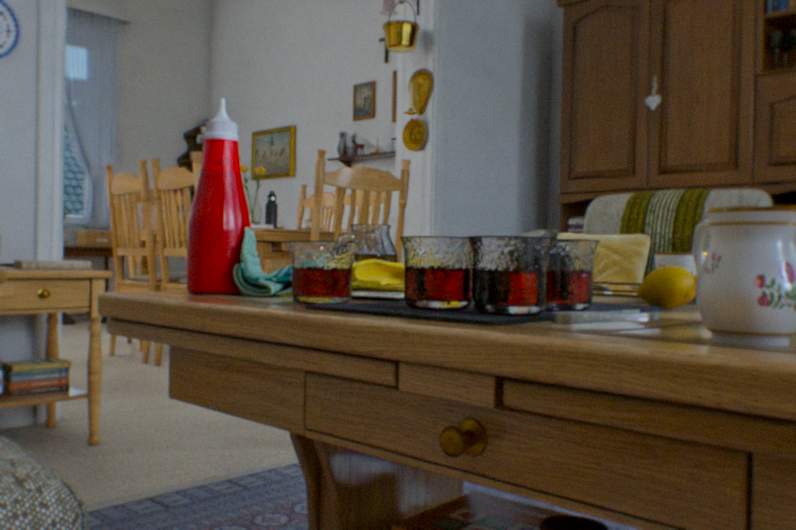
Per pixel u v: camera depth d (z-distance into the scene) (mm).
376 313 718
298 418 809
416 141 4335
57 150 2808
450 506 1049
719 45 3914
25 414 2749
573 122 4509
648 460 536
